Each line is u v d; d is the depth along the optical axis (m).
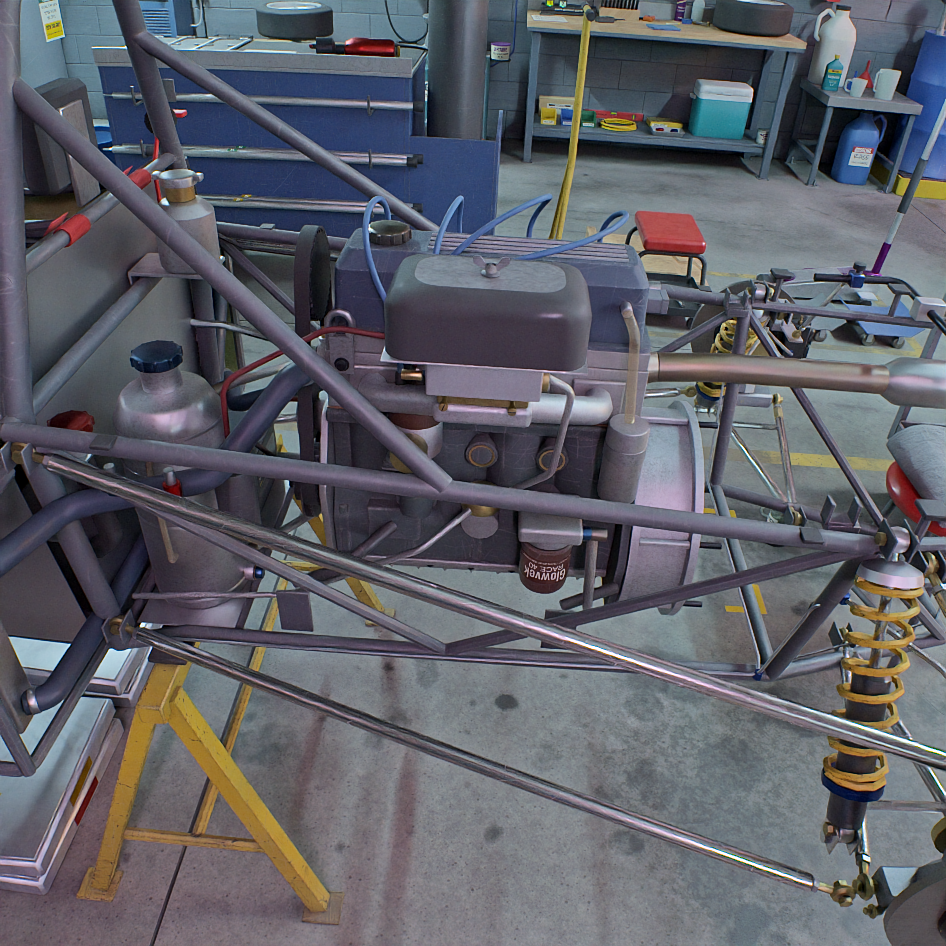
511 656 1.201
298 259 1.018
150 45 1.085
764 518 2.460
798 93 5.729
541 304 0.846
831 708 1.885
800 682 1.946
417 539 1.225
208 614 1.252
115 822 1.328
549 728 1.808
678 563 1.181
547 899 1.494
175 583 1.221
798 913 1.486
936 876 0.746
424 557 1.265
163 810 1.596
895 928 0.804
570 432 1.121
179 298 1.395
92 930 1.396
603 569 1.262
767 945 1.436
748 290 1.444
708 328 1.465
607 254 1.037
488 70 5.364
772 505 1.546
